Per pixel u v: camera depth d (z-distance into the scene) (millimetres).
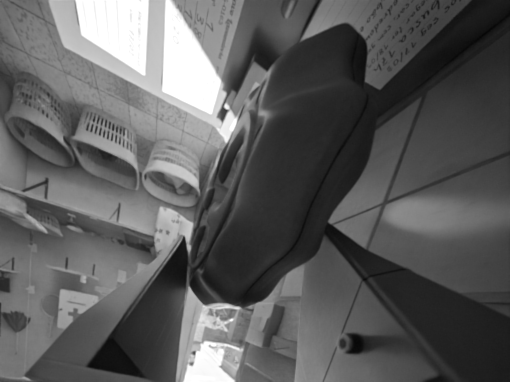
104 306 55
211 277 71
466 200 190
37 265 1594
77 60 955
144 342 61
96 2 232
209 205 91
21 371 1756
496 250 168
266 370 443
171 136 1272
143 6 228
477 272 176
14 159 1305
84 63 961
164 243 1348
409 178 238
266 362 448
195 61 268
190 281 95
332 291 54
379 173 273
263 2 207
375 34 208
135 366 59
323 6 198
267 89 50
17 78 1072
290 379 372
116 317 50
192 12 224
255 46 241
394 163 256
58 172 1484
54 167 1471
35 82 1072
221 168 70
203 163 1445
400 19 196
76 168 1505
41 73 1053
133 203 1656
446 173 207
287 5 197
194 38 246
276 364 415
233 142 64
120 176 1536
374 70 236
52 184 1492
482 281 173
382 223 258
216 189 88
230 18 222
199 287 91
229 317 2438
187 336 1554
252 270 61
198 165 1424
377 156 279
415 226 224
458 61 216
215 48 251
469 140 195
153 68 287
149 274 63
